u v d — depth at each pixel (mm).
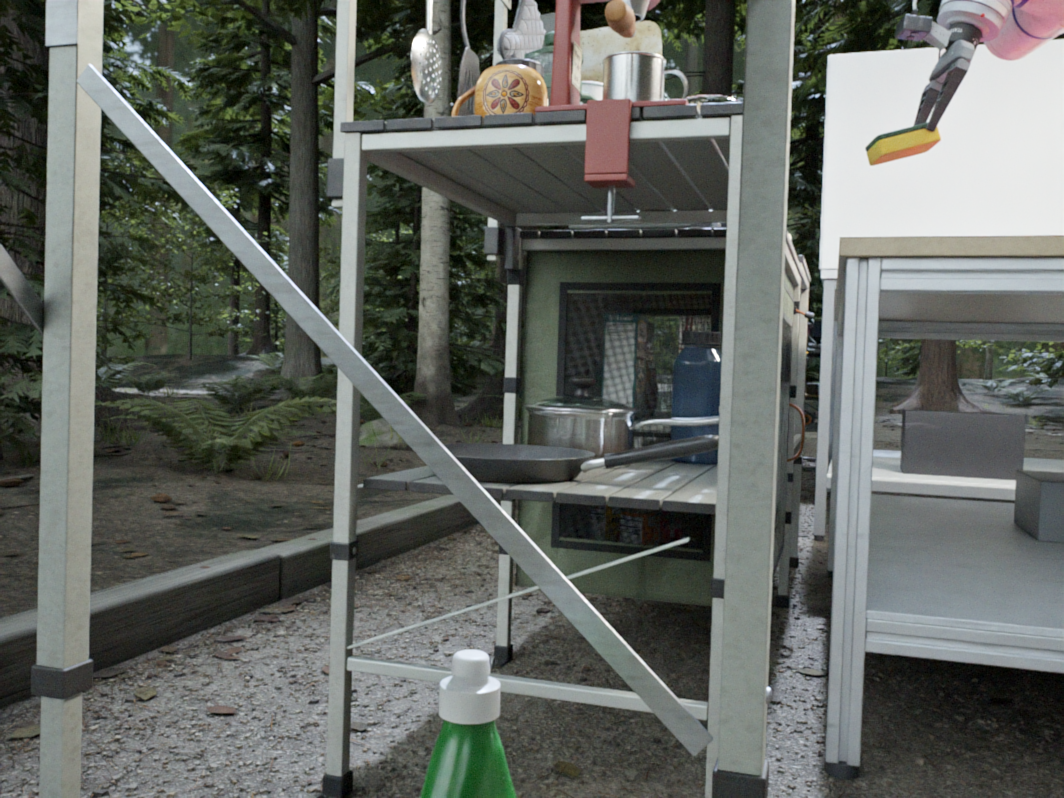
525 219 1750
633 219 1103
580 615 575
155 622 1814
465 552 2879
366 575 2517
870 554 1744
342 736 1210
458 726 474
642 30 1788
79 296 696
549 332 1797
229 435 4341
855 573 1319
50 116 692
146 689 1580
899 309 2210
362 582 2421
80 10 686
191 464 4068
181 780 1253
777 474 1909
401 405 609
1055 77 3040
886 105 3195
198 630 1937
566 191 1537
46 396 696
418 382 7164
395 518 2819
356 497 1219
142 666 1711
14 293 672
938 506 2468
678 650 1923
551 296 1796
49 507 697
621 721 1520
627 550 1759
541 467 1211
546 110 1117
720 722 555
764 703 548
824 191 3259
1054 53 3040
